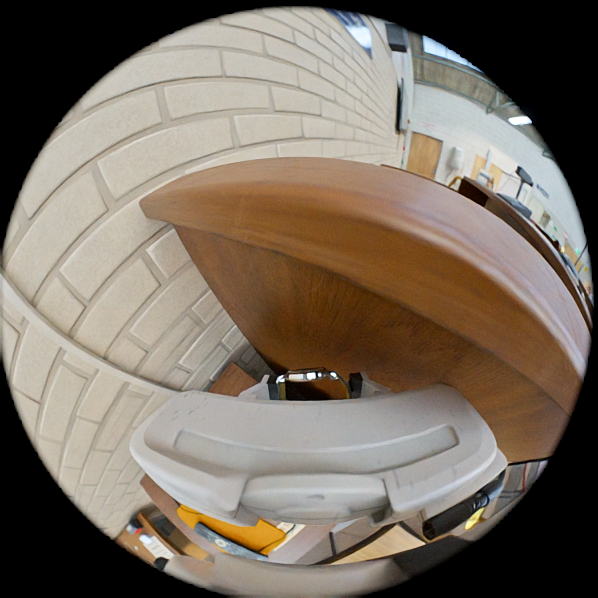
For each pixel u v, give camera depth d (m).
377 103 0.483
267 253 0.118
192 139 0.141
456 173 2.272
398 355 0.113
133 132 0.068
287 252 0.058
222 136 0.172
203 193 0.059
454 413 0.054
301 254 0.055
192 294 0.286
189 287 0.274
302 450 0.058
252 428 0.071
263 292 0.172
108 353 0.159
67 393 0.076
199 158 0.171
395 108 0.803
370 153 0.749
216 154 0.189
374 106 0.480
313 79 0.181
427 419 0.059
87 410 0.109
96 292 0.126
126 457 0.179
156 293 0.220
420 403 0.072
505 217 0.268
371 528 0.419
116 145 0.063
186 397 0.091
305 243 0.050
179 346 0.300
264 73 0.115
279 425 0.074
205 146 0.164
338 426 0.070
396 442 0.054
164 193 0.084
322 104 0.266
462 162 1.840
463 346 0.067
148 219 0.159
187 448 0.053
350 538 0.385
